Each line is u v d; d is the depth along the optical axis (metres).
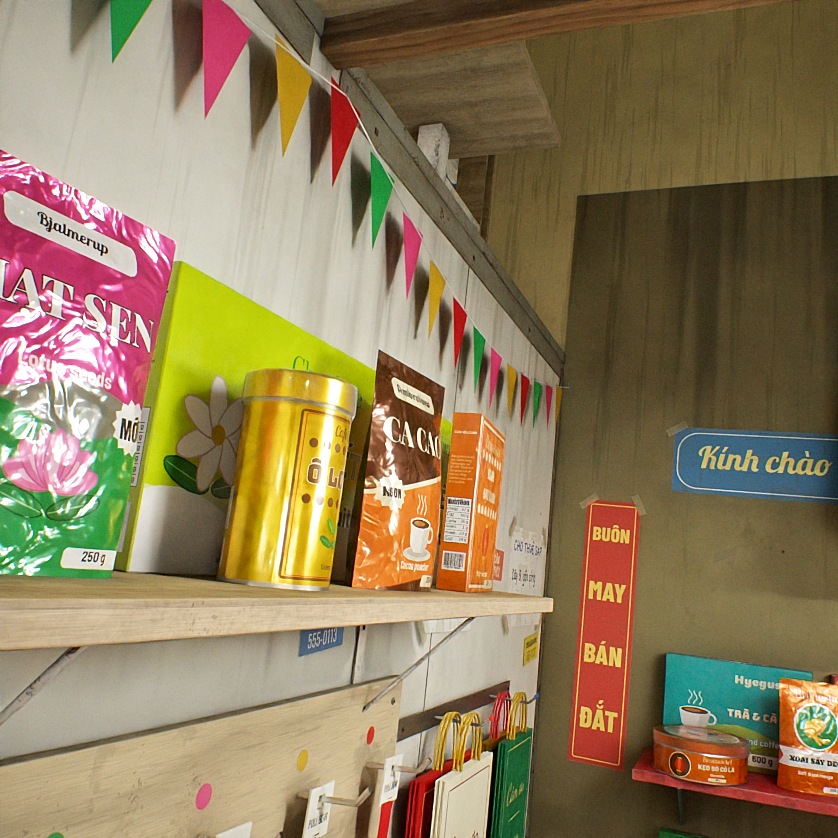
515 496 1.657
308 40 0.831
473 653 1.423
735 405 1.869
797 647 1.715
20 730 0.525
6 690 0.514
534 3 0.760
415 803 1.092
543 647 1.920
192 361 0.561
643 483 1.911
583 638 1.886
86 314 0.419
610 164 2.120
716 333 1.921
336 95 0.836
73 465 0.403
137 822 0.607
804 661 1.704
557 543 1.960
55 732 0.553
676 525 1.863
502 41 0.807
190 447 0.561
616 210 2.086
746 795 1.475
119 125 0.591
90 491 0.411
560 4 0.749
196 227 0.677
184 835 0.660
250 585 0.512
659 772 1.549
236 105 0.724
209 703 0.715
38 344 0.391
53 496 0.393
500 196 2.227
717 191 1.994
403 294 1.085
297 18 0.810
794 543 1.760
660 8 0.734
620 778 1.795
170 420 0.543
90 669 0.582
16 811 0.502
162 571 0.540
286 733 0.806
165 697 0.660
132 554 0.515
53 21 0.530
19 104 0.508
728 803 1.702
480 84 1.143
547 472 1.923
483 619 1.473
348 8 1.013
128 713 0.620
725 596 1.791
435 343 1.202
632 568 1.877
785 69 1.991
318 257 0.868
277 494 0.524
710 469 1.857
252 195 0.751
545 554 1.927
